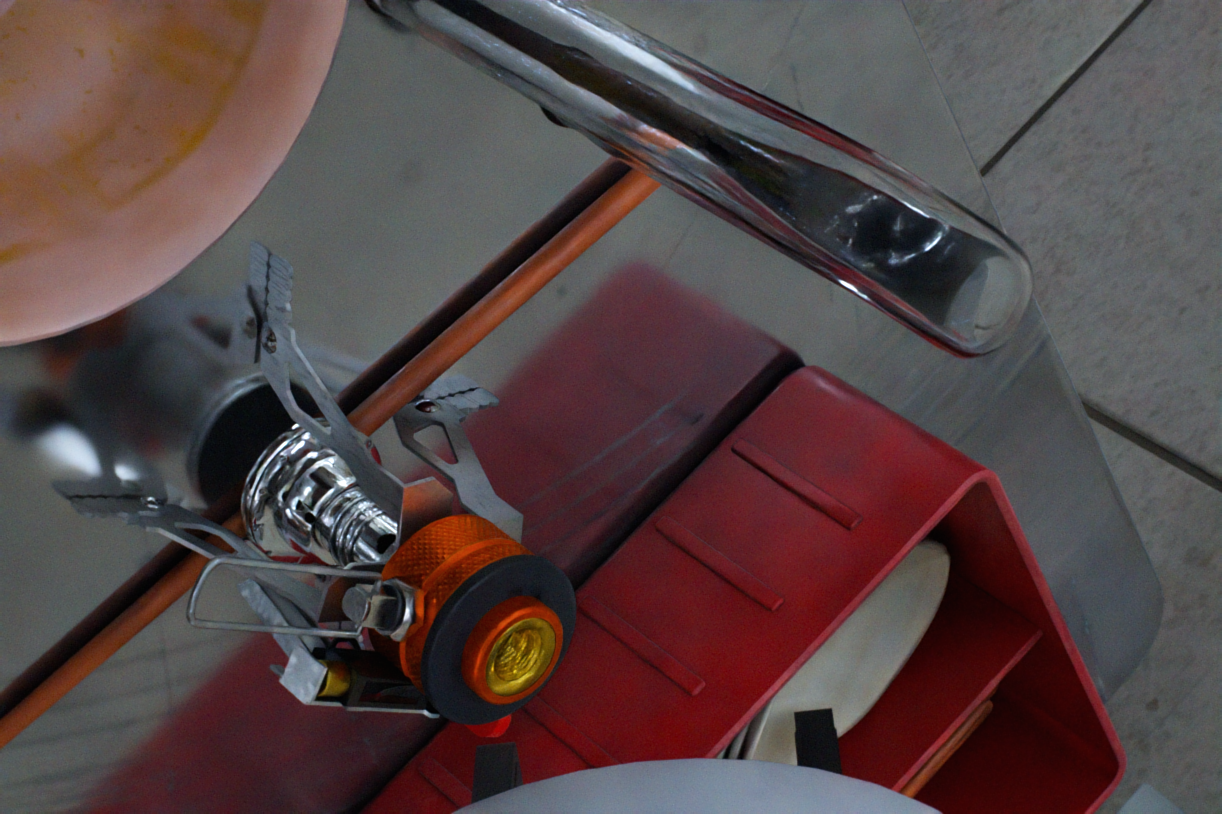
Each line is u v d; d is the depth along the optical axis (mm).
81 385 512
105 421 520
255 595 526
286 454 534
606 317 595
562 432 602
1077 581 763
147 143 453
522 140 557
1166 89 961
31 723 540
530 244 571
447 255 558
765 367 637
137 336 516
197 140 450
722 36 581
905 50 620
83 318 434
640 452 622
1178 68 965
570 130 564
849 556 599
